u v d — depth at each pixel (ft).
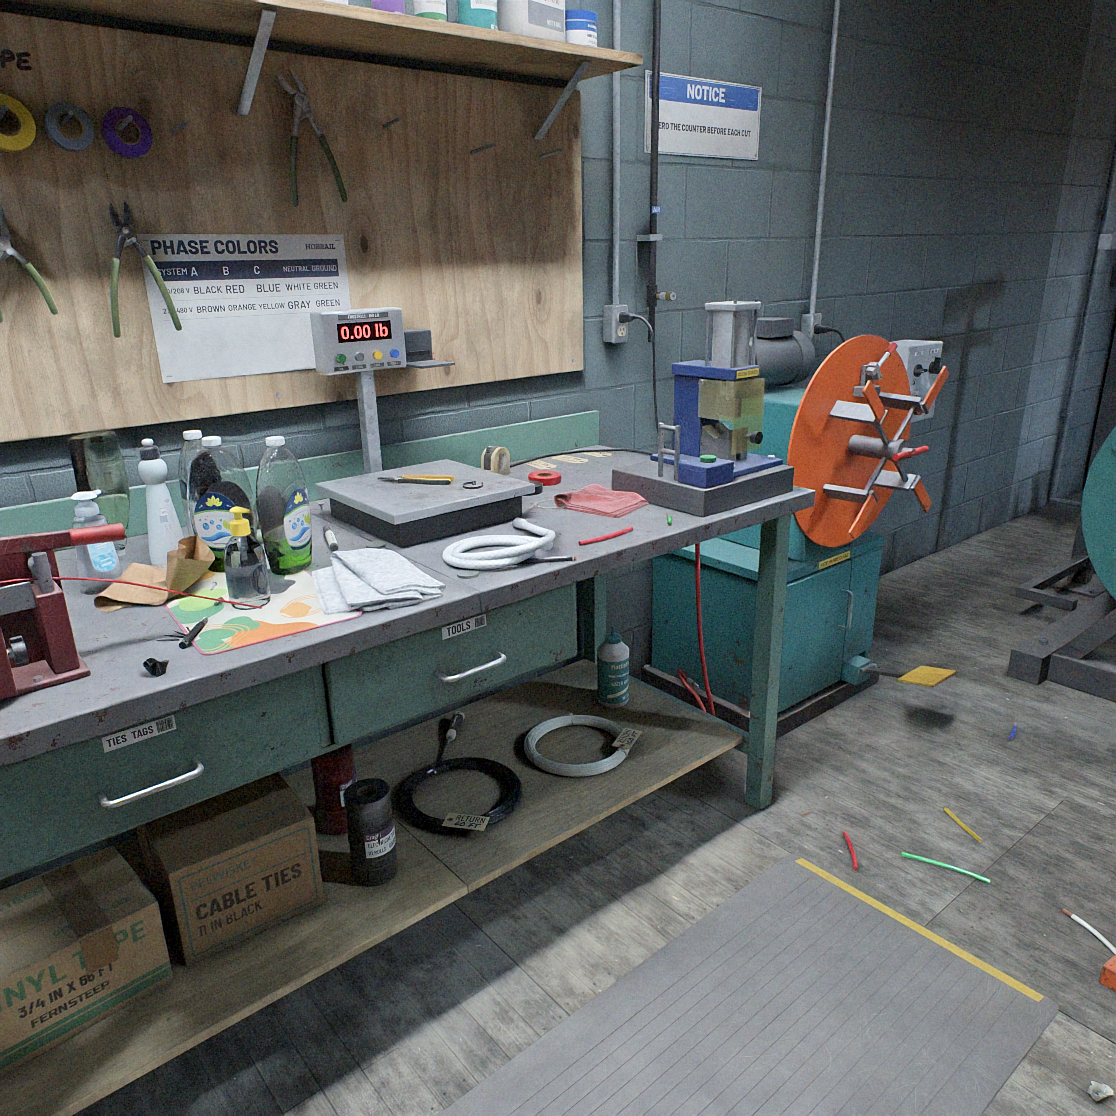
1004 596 11.901
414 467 6.545
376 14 5.367
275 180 5.916
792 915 6.234
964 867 6.746
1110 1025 5.389
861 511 7.590
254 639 4.192
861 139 9.961
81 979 4.641
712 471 5.923
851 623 8.997
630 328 8.405
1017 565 13.036
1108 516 9.395
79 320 5.383
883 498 8.675
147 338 5.647
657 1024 5.386
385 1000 5.664
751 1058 5.147
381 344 6.325
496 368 7.436
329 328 6.046
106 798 3.720
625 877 6.709
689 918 6.285
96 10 5.050
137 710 3.709
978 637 10.677
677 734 7.424
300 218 6.082
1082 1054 5.202
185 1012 4.813
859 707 9.112
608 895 6.526
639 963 5.900
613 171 7.713
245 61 5.629
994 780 7.827
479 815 6.412
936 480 13.113
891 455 7.710
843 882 6.585
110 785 3.788
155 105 5.370
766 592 6.856
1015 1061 5.149
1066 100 12.741
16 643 3.640
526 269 7.387
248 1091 5.084
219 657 4.029
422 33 5.650
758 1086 4.982
